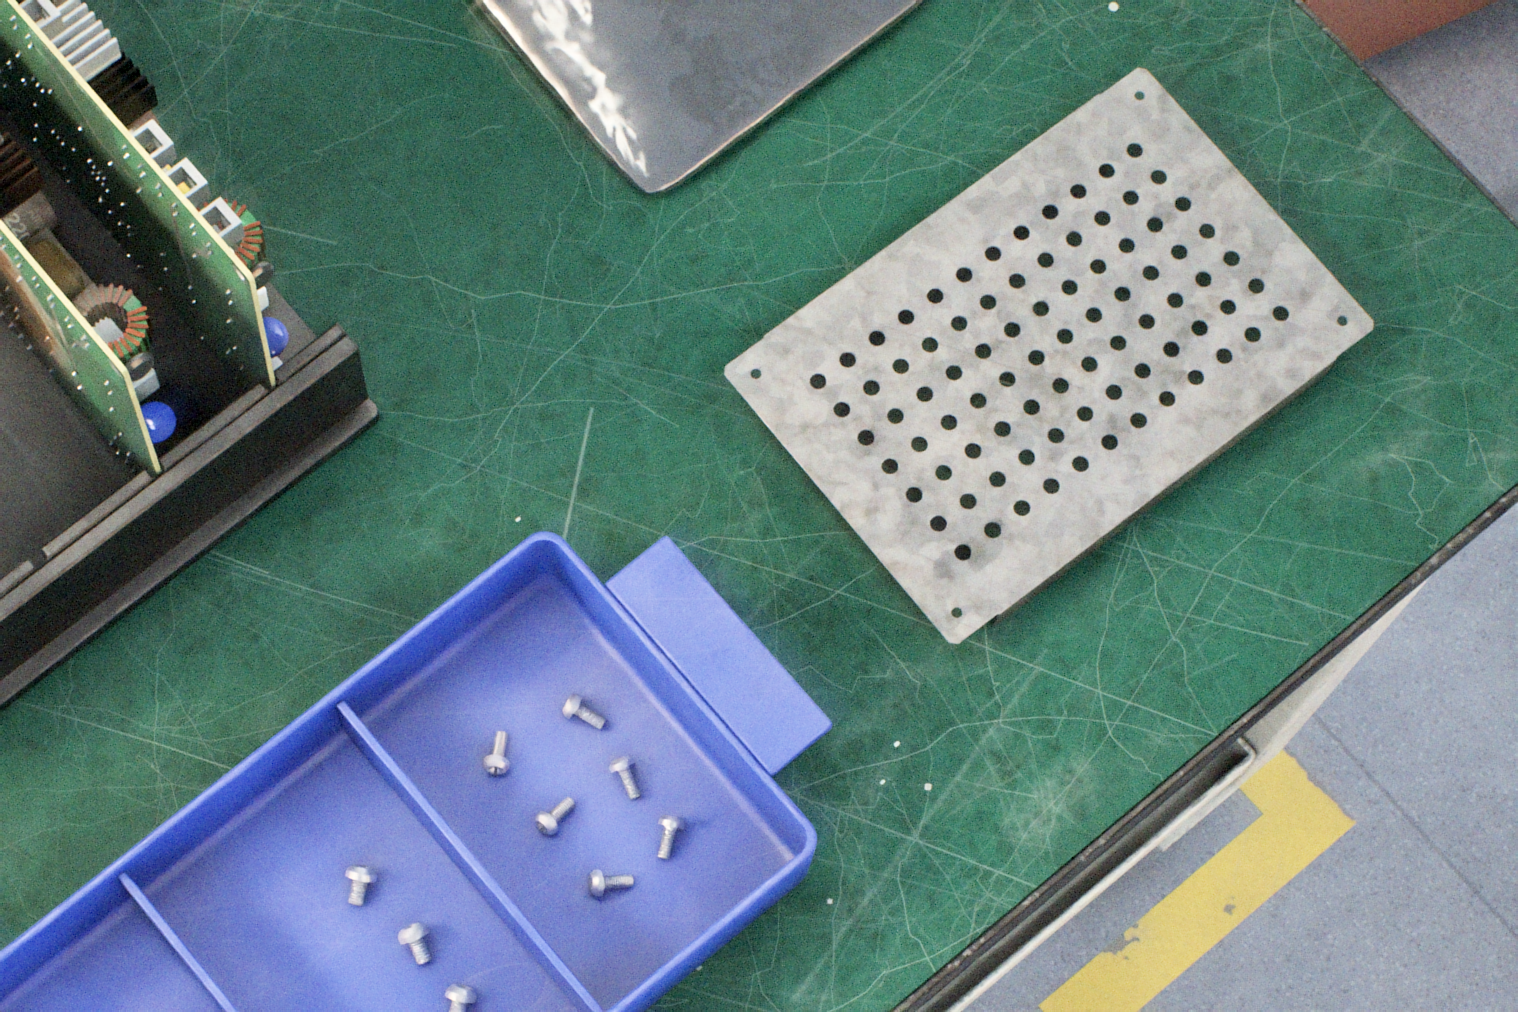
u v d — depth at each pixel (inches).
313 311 35.98
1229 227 35.77
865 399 35.19
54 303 31.57
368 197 36.37
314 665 34.86
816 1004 33.87
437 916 33.95
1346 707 59.39
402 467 35.48
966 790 34.51
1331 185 36.46
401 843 34.16
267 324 34.57
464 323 35.95
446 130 36.60
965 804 34.46
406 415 35.65
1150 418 35.14
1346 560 35.23
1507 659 59.65
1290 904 58.37
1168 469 34.98
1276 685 34.84
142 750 34.60
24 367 35.54
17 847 34.30
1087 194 35.87
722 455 35.53
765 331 35.94
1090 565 35.20
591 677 34.67
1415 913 58.34
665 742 34.48
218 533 35.02
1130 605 35.08
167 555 34.95
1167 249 35.69
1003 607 34.55
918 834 34.37
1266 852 58.62
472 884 34.05
